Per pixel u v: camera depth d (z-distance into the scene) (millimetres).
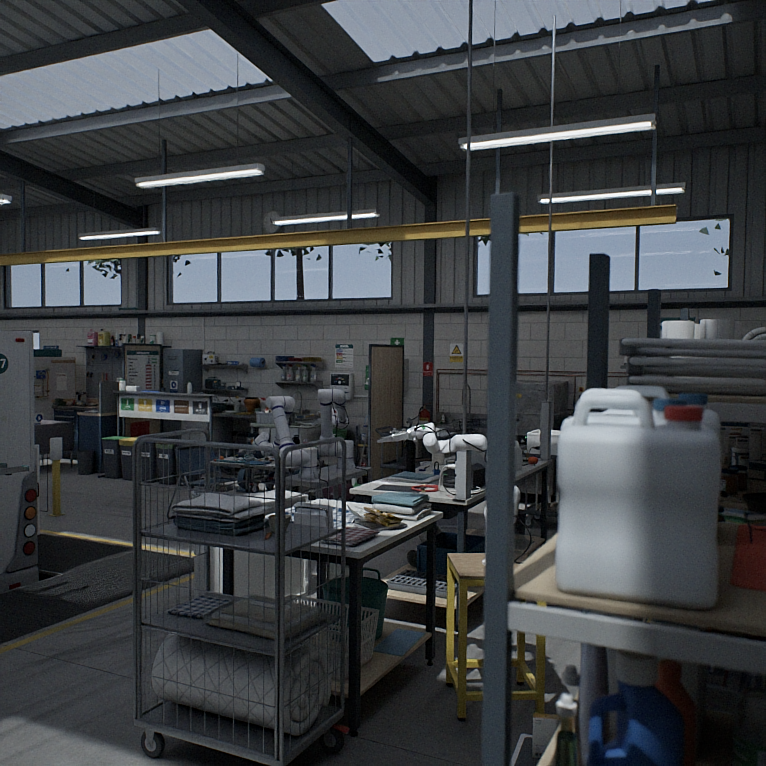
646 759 1210
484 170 9921
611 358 9569
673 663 1341
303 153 10202
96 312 13285
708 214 9071
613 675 1575
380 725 3761
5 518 6002
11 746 3537
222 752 3496
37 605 5493
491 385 1146
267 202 11832
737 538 1521
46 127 9859
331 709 3526
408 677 4321
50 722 3766
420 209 10698
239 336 12097
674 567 1095
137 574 3382
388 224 10926
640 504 1113
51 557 6774
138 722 3409
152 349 12013
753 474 3086
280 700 3066
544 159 9523
